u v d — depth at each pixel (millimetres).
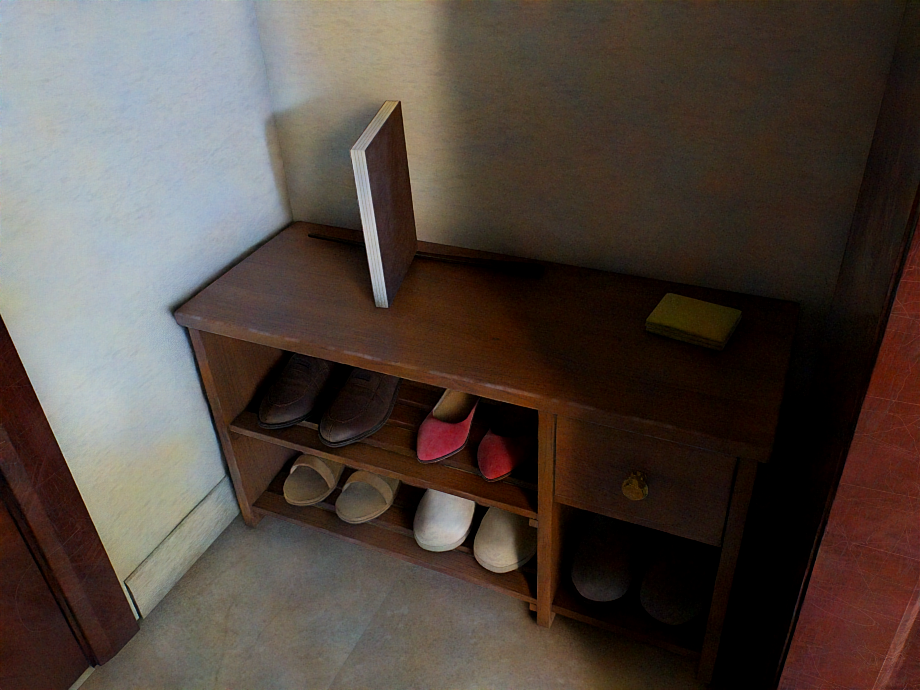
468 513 1340
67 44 984
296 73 1313
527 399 999
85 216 1059
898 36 910
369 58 1242
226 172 1295
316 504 1445
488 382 1017
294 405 1311
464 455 1238
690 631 1177
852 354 645
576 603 1227
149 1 1086
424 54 1200
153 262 1187
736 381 993
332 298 1211
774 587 1028
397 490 1439
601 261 1265
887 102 860
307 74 1305
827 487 617
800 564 711
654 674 1182
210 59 1213
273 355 1410
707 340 1047
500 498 1158
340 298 1210
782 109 1034
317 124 1351
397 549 1334
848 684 670
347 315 1168
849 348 683
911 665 640
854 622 631
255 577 1370
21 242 980
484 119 1217
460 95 1212
